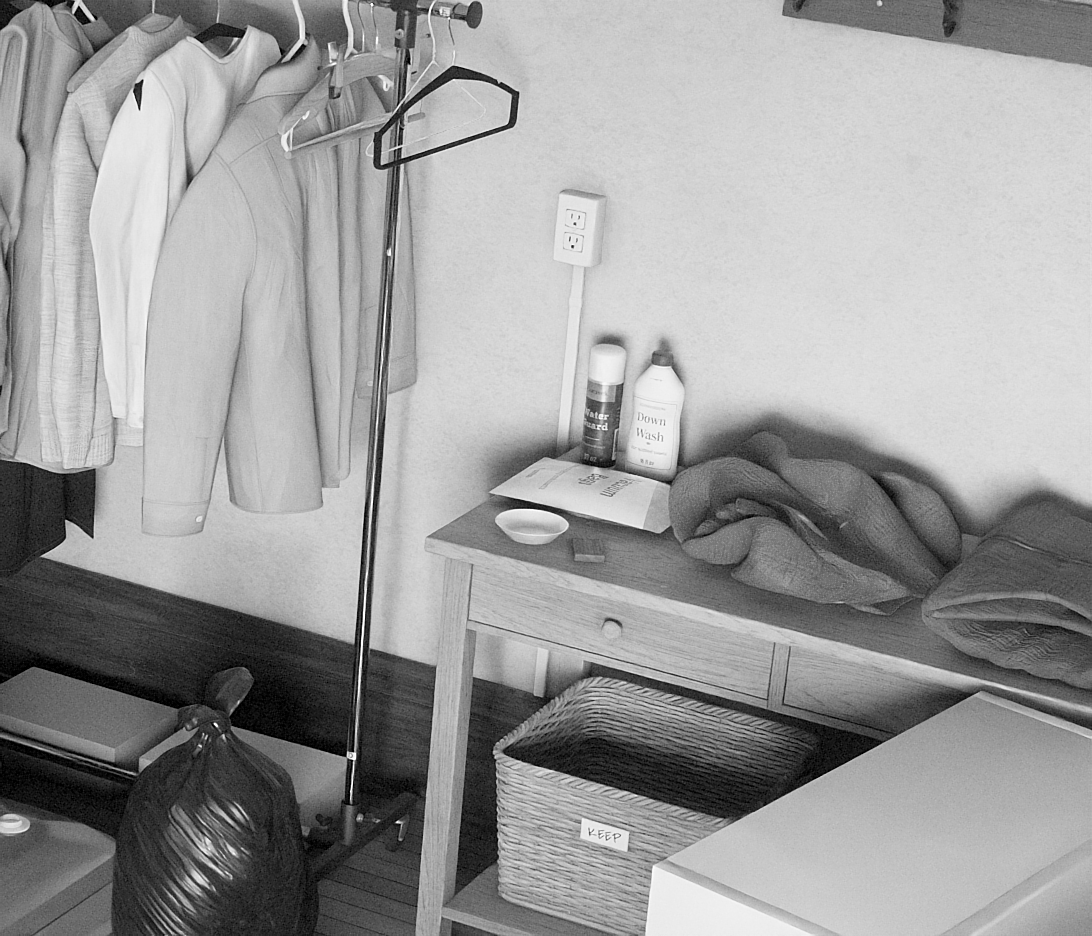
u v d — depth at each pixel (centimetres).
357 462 497.3
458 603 428.7
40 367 446.7
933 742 368.6
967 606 397.2
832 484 429.0
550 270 470.4
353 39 475.4
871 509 424.5
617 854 434.9
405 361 480.8
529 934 439.0
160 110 428.8
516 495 439.9
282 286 432.8
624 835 431.9
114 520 524.5
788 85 443.2
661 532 434.9
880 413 450.9
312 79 434.4
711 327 460.1
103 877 450.3
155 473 433.8
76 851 447.1
